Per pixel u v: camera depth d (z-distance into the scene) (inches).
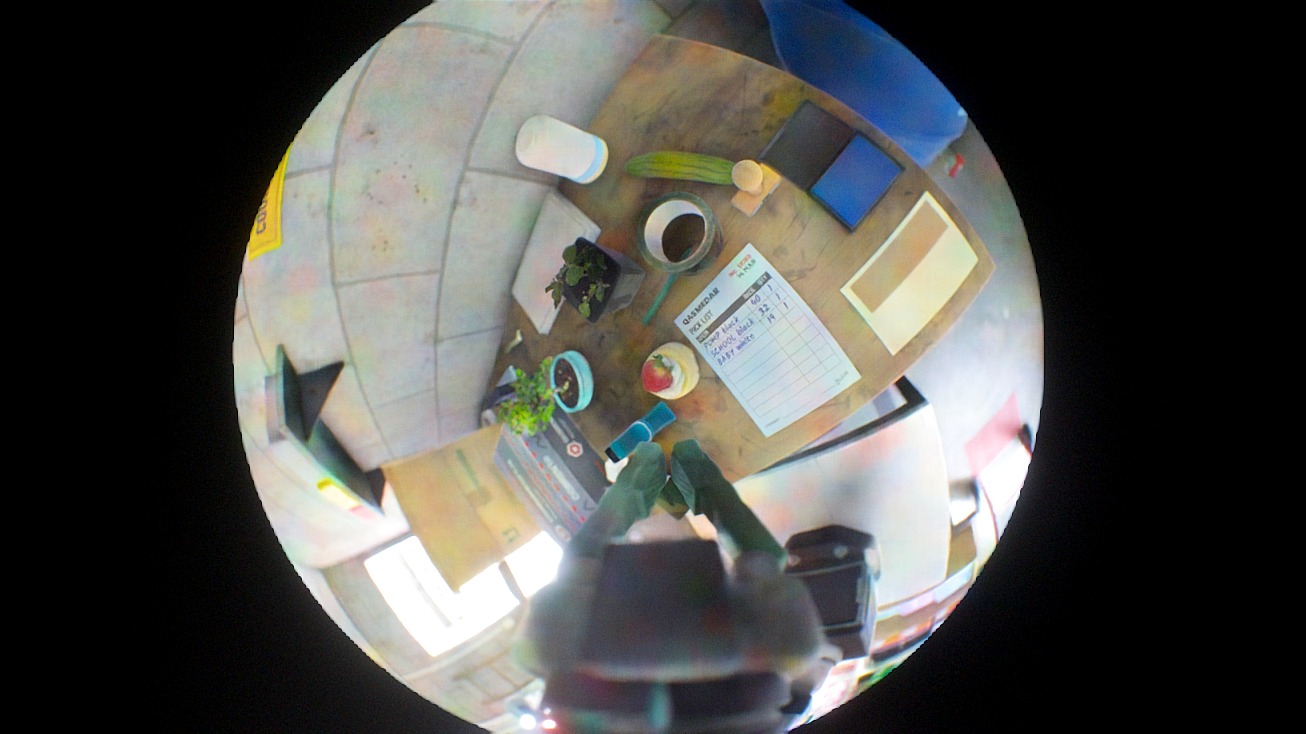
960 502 22.02
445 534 17.64
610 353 18.37
